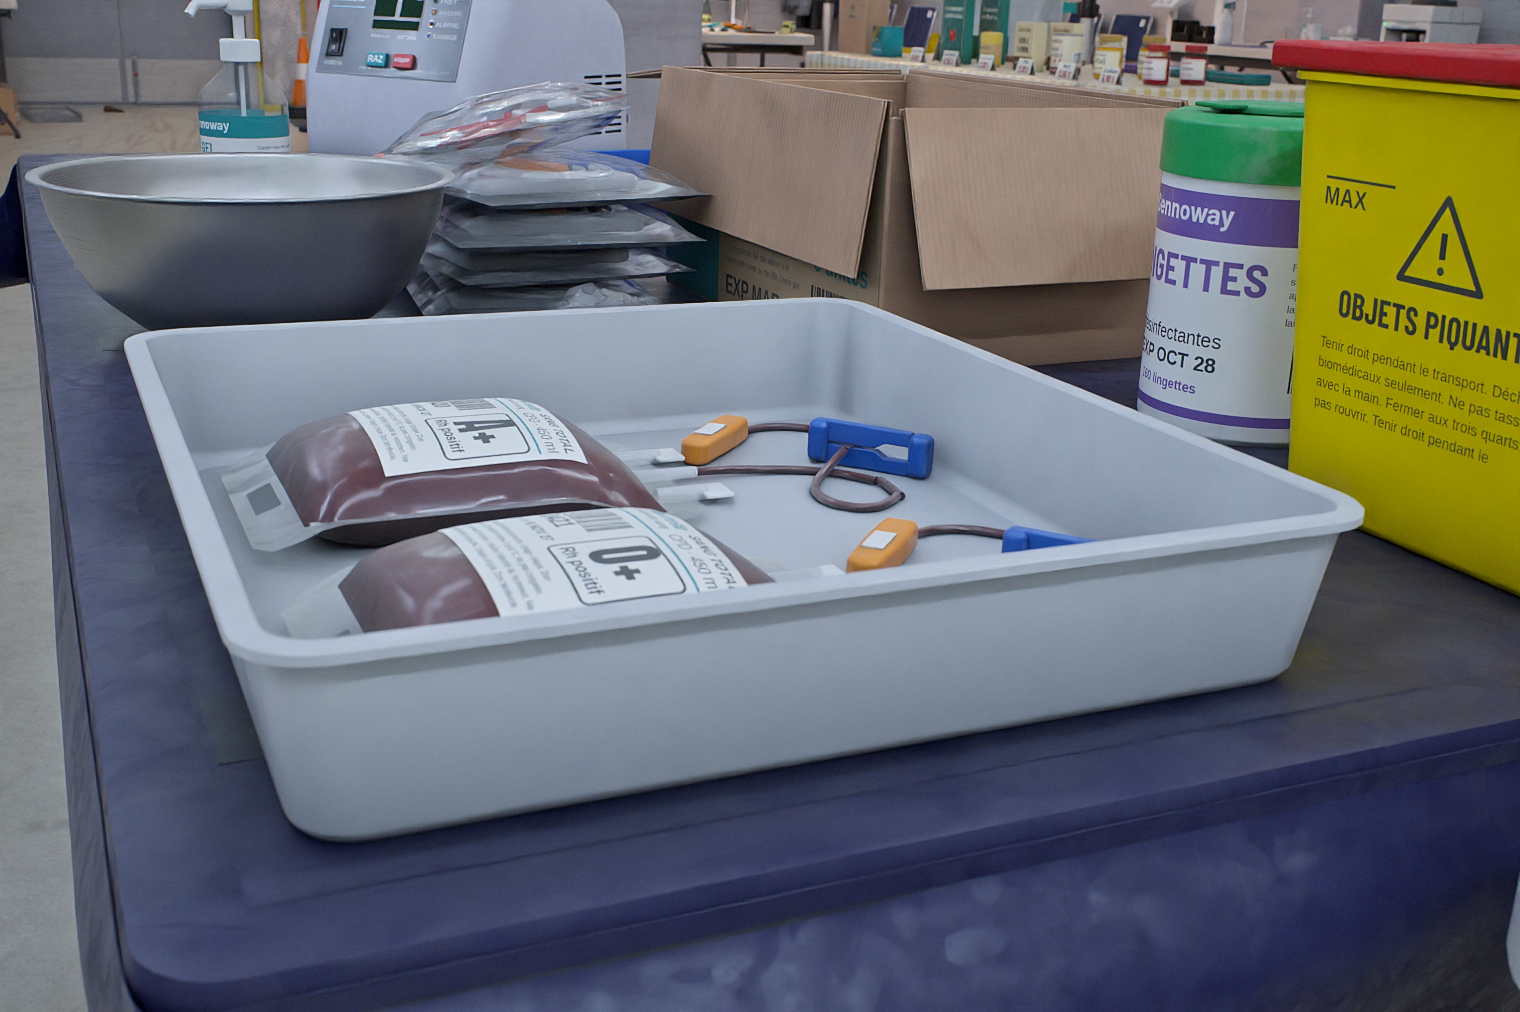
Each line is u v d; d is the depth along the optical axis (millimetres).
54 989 1598
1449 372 665
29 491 3083
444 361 795
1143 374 900
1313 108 712
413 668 420
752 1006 433
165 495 720
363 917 406
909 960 453
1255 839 505
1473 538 667
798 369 874
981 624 494
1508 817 546
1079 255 977
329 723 417
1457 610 638
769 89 1060
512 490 661
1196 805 494
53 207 950
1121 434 658
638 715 455
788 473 772
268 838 440
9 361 4066
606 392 832
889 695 491
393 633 414
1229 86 4412
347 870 426
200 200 900
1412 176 667
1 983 1604
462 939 403
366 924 403
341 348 773
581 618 428
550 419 705
